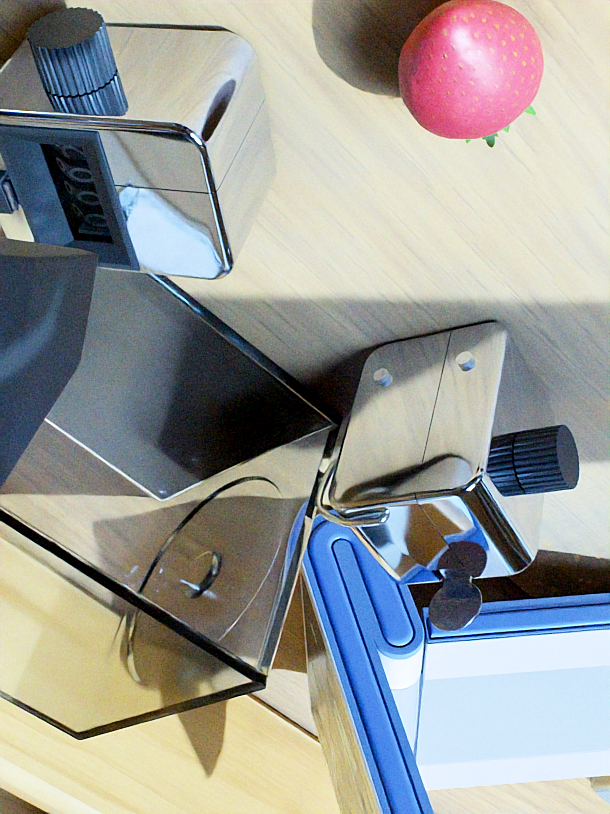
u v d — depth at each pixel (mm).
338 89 213
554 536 304
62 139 198
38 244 82
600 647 296
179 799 384
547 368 256
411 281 246
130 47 206
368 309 256
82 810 360
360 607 296
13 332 74
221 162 198
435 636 290
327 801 430
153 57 203
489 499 222
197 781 392
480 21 174
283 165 230
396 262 243
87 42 192
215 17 208
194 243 208
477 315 249
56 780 355
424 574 244
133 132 192
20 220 216
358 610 296
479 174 220
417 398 243
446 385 241
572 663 302
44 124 196
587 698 322
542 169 216
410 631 291
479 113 182
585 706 326
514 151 214
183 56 202
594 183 215
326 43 206
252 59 206
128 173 199
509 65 178
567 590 323
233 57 202
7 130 199
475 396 234
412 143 218
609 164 211
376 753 270
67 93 197
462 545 232
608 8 188
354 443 243
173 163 195
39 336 79
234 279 259
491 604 296
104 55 196
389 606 296
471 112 182
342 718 293
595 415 264
